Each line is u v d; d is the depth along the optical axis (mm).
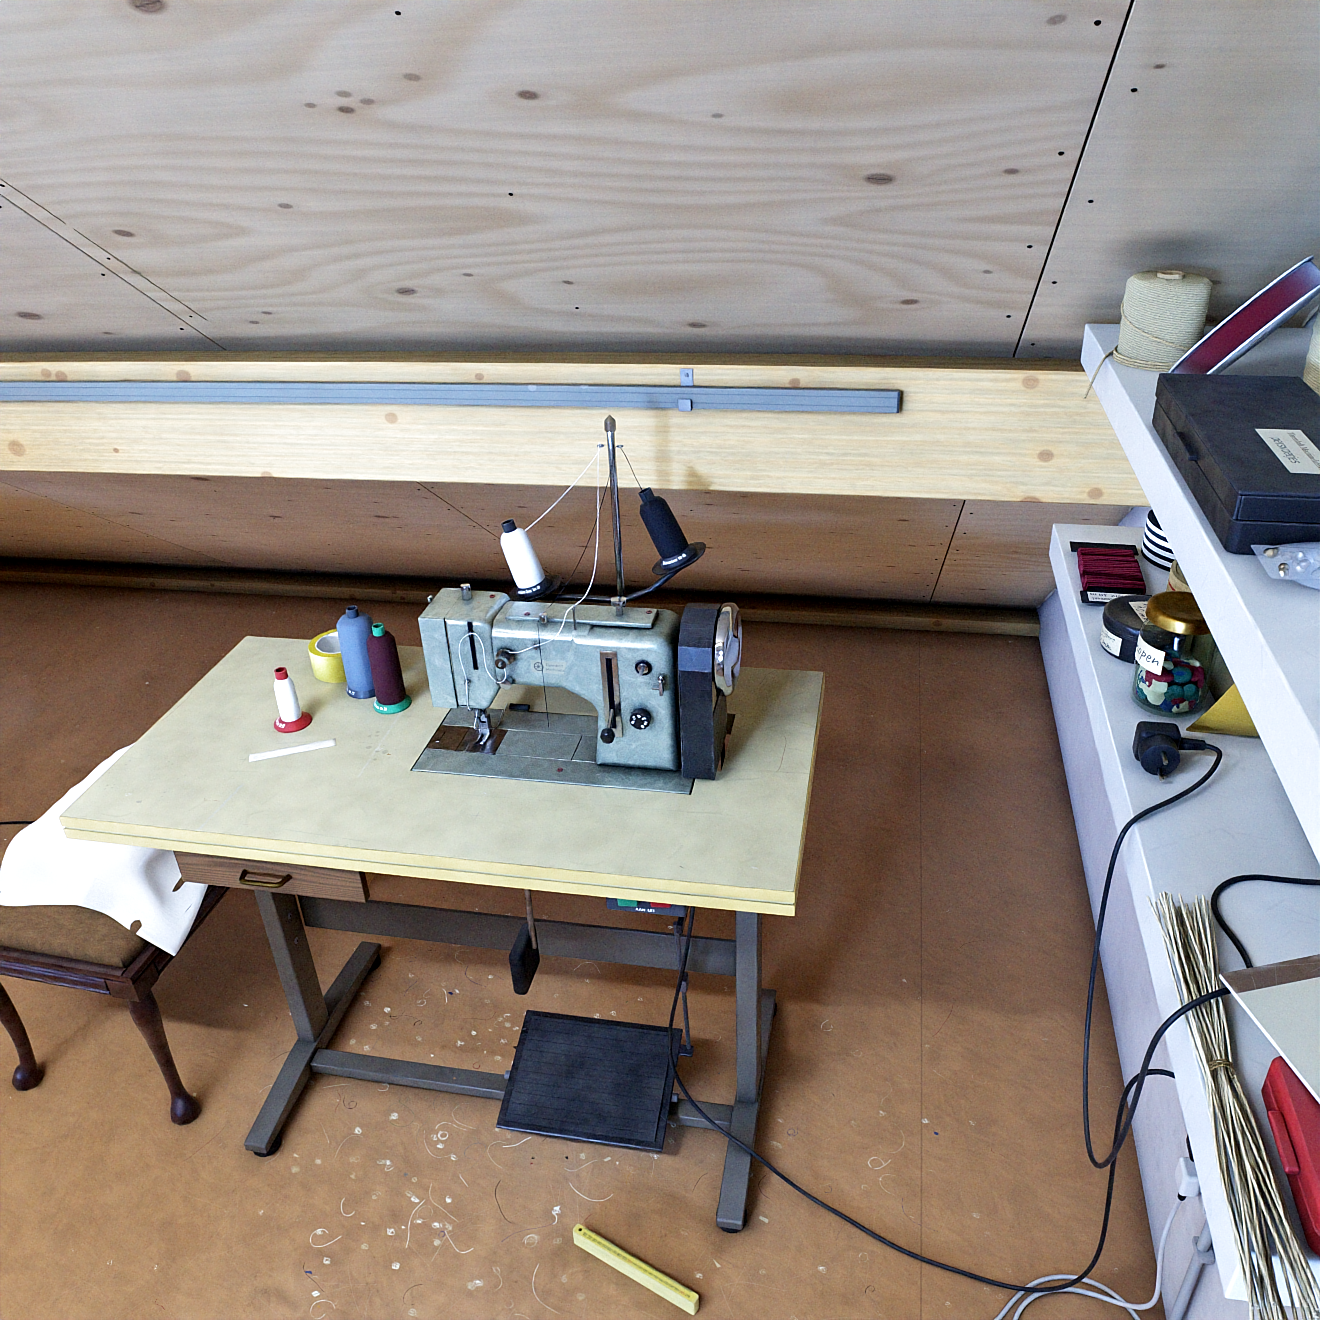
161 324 1685
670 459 1658
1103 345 1300
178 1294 1754
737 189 1171
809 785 1580
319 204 1272
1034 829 2684
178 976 2371
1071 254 1247
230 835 1532
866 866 2595
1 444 1873
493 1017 2243
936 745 3008
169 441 1807
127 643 3711
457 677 1602
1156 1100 1814
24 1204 1900
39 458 1873
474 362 1647
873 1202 1854
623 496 2537
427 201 1248
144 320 1673
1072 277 1302
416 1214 1868
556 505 2677
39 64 1029
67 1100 2094
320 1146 1991
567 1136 1927
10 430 1856
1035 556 2799
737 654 1535
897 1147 1944
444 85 1025
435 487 2592
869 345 1559
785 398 1561
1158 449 992
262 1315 1721
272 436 1766
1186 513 882
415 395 1665
